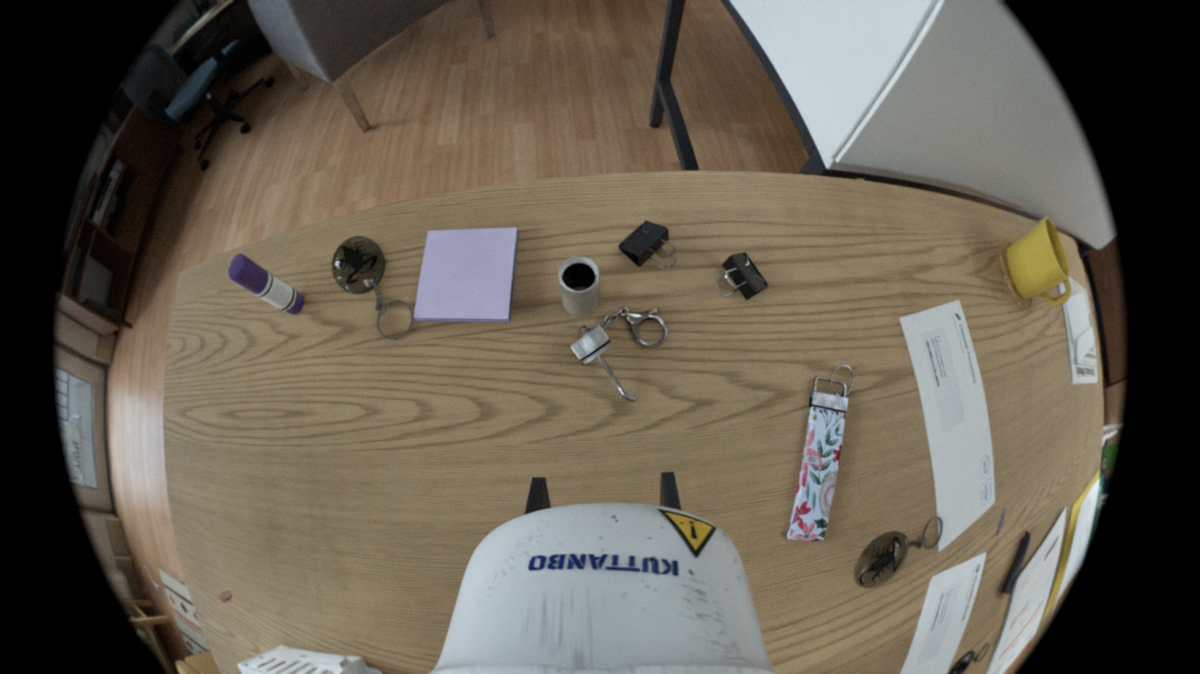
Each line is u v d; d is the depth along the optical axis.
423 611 0.239
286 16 0.631
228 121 1.349
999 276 0.309
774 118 1.254
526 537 0.090
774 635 0.234
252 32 1.509
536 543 0.087
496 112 1.242
